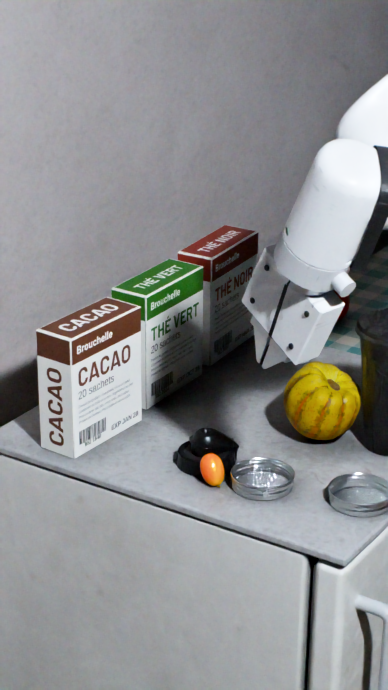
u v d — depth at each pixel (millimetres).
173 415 1849
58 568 1802
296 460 1747
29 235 1900
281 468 1710
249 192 2354
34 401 2004
